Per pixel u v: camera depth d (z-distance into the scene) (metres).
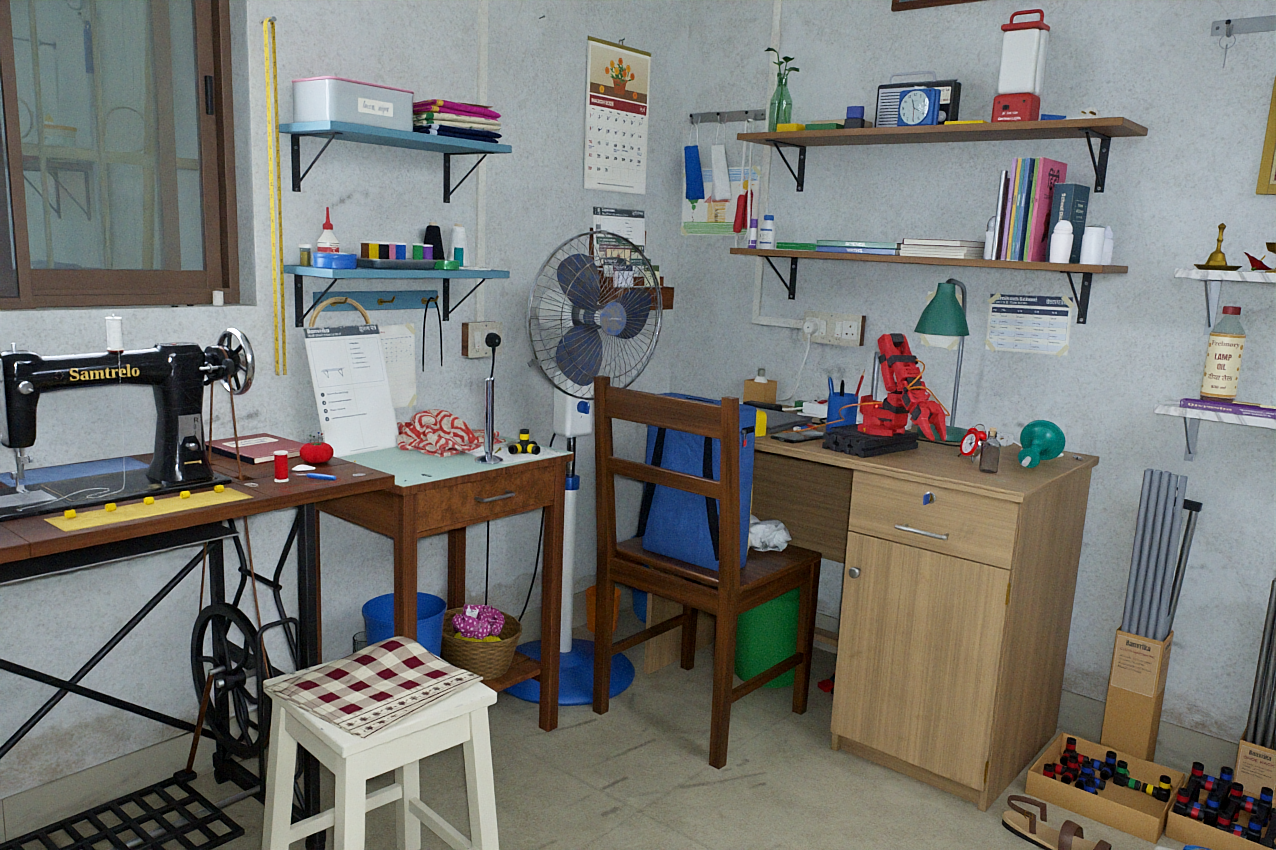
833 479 2.853
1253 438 2.234
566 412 2.585
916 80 2.640
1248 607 2.281
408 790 1.916
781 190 2.947
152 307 1.983
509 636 2.474
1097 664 2.516
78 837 1.813
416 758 1.613
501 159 2.592
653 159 3.064
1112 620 2.479
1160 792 2.260
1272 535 2.233
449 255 2.442
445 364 2.556
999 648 2.106
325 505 2.189
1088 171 2.391
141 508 1.599
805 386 2.974
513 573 2.875
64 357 1.610
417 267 2.243
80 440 1.897
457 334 2.571
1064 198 2.295
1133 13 2.289
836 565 2.979
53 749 1.951
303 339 2.229
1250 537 2.262
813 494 2.903
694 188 3.115
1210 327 2.260
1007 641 2.122
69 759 1.978
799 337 2.967
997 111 2.368
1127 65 2.310
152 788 1.977
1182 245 2.280
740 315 3.096
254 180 2.082
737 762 2.353
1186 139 2.250
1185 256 2.279
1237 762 2.237
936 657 2.203
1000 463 2.296
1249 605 2.280
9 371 1.540
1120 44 2.314
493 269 2.631
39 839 1.812
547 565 2.381
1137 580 2.319
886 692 2.296
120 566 1.994
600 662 2.531
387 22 2.267
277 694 1.637
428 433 2.256
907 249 2.485
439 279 2.498
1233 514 2.278
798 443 2.422
